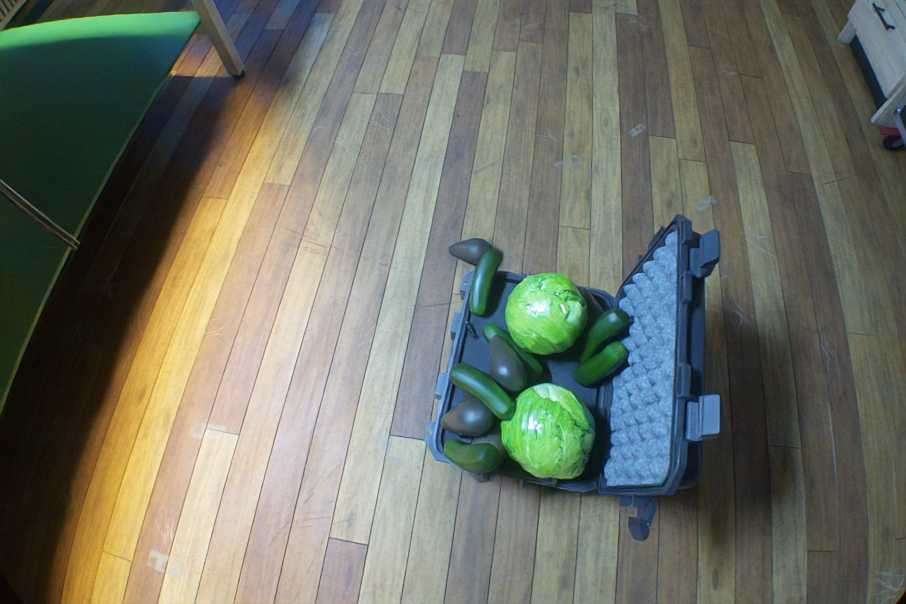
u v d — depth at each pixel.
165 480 0.954
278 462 0.973
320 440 0.992
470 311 1.005
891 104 1.292
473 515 0.925
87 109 1.130
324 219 1.236
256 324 1.110
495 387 0.796
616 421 0.806
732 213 1.226
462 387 0.830
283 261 1.183
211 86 1.472
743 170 1.289
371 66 1.489
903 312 1.091
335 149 1.339
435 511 0.929
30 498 0.925
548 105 1.401
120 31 1.273
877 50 1.317
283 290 1.148
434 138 1.351
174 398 1.033
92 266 1.188
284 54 1.528
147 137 1.384
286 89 1.453
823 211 1.227
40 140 1.090
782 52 1.519
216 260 1.188
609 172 1.289
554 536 0.904
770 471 0.943
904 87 1.222
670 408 0.613
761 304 1.111
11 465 0.955
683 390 0.565
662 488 0.564
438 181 1.284
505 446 0.784
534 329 0.835
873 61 1.341
